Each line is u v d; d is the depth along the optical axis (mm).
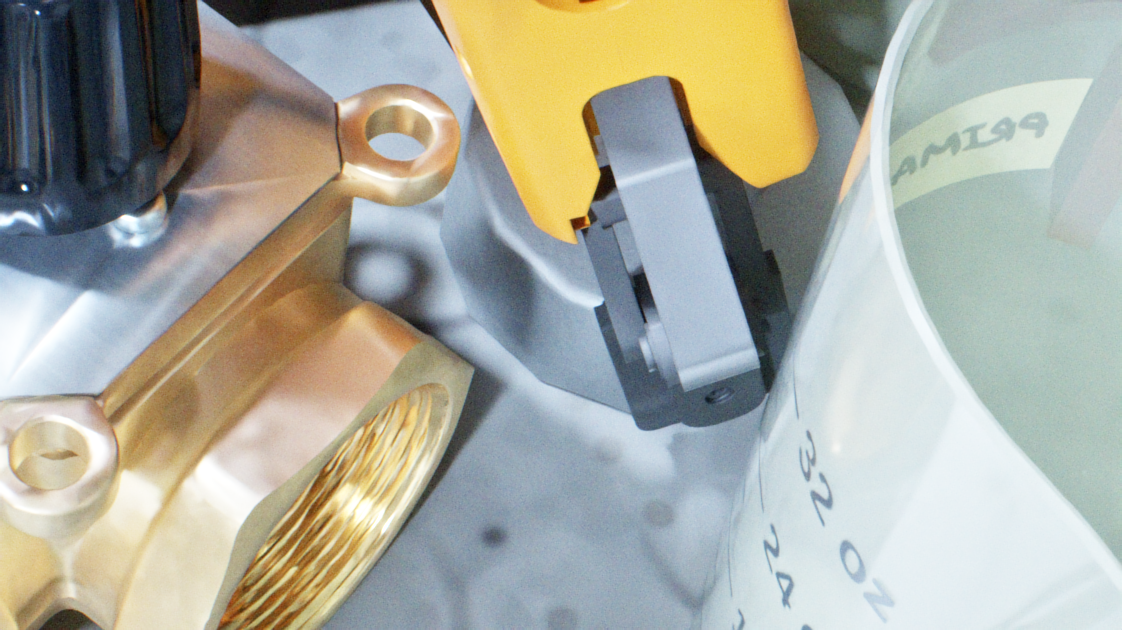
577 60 318
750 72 334
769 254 392
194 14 310
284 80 341
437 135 345
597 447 426
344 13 458
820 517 300
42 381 304
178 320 317
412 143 447
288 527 390
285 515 389
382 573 399
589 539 416
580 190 343
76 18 278
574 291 408
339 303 354
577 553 414
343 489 391
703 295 333
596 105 329
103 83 290
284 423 331
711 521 426
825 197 435
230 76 339
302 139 337
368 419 340
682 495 427
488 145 418
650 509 423
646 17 315
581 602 409
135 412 320
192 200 326
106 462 300
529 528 413
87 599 341
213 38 341
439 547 405
